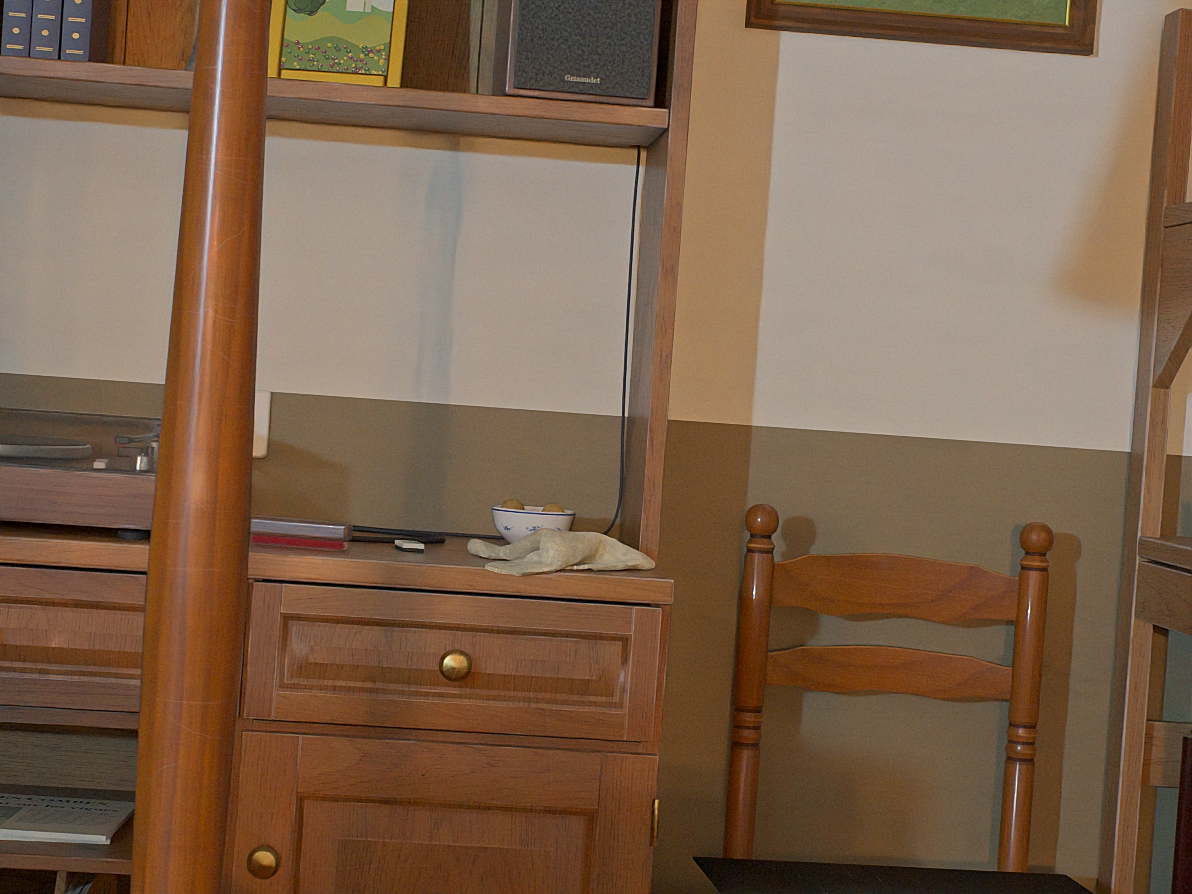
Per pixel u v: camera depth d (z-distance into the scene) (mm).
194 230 1018
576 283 3046
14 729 2998
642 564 2691
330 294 3023
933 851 3105
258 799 2589
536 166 3038
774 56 3057
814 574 2977
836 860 3095
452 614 2599
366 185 3022
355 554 2632
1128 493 3083
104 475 2600
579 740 2634
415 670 2600
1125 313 3102
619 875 2622
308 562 2575
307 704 2590
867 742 3094
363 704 2595
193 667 1018
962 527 3095
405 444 3036
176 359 1021
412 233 3029
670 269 2789
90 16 2754
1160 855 3128
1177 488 3115
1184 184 3022
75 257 2997
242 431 1025
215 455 1017
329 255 3021
